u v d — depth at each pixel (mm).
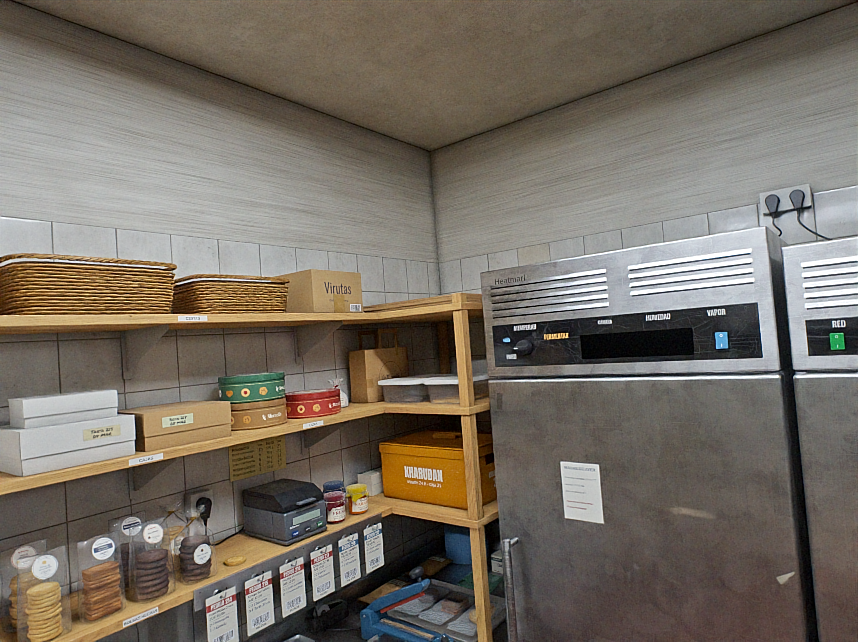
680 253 1267
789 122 1742
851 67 1642
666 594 1297
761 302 1168
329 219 2106
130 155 1544
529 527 1520
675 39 1770
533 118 2299
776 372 1160
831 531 1097
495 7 1526
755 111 1799
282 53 1679
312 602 1901
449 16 1552
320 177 2088
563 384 1449
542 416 1489
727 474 1212
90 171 1460
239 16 1481
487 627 1642
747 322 1183
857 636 1075
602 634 1396
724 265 1208
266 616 1433
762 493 1171
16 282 1130
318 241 2055
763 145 1787
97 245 1456
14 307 1131
